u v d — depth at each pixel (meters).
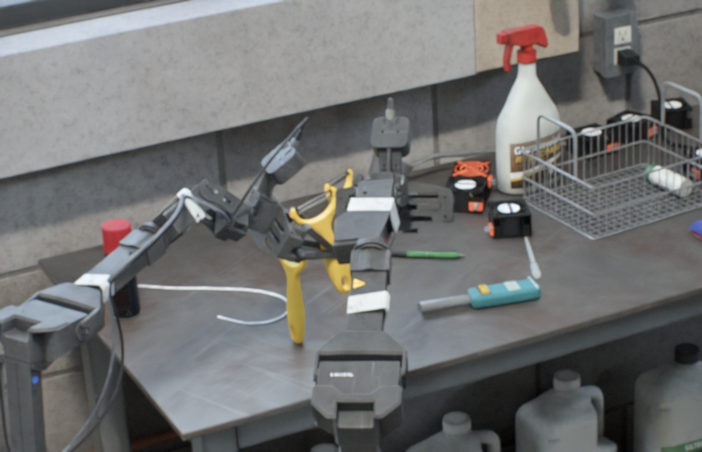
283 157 2.419
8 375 2.186
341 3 2.970
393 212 2.202
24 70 2.769
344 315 2.684
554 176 3.078
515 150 3.015
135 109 2.876
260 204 2.433
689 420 3.318
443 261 2.835
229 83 2.933
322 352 2.043
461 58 3.110
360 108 3.164
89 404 3.002
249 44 2.923
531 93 3.000
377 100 3.173
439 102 3.232
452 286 2.753
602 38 3.294
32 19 2.872
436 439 3.152
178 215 2.279
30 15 2.868
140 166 3.018
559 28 3.176
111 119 2.864
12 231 2.958
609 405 3.673
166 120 2.907
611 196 3.030
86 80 2.821
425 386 2.593
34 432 2.191
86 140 2.858
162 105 2.894
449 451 3.120
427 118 3.232
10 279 2.987
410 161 3.249
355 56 3.017
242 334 2.645
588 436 3.260
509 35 2.946
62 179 2.964
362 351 2.037
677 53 3.427
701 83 3.479
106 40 2.811
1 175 2.815
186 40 2.872
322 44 2.982
